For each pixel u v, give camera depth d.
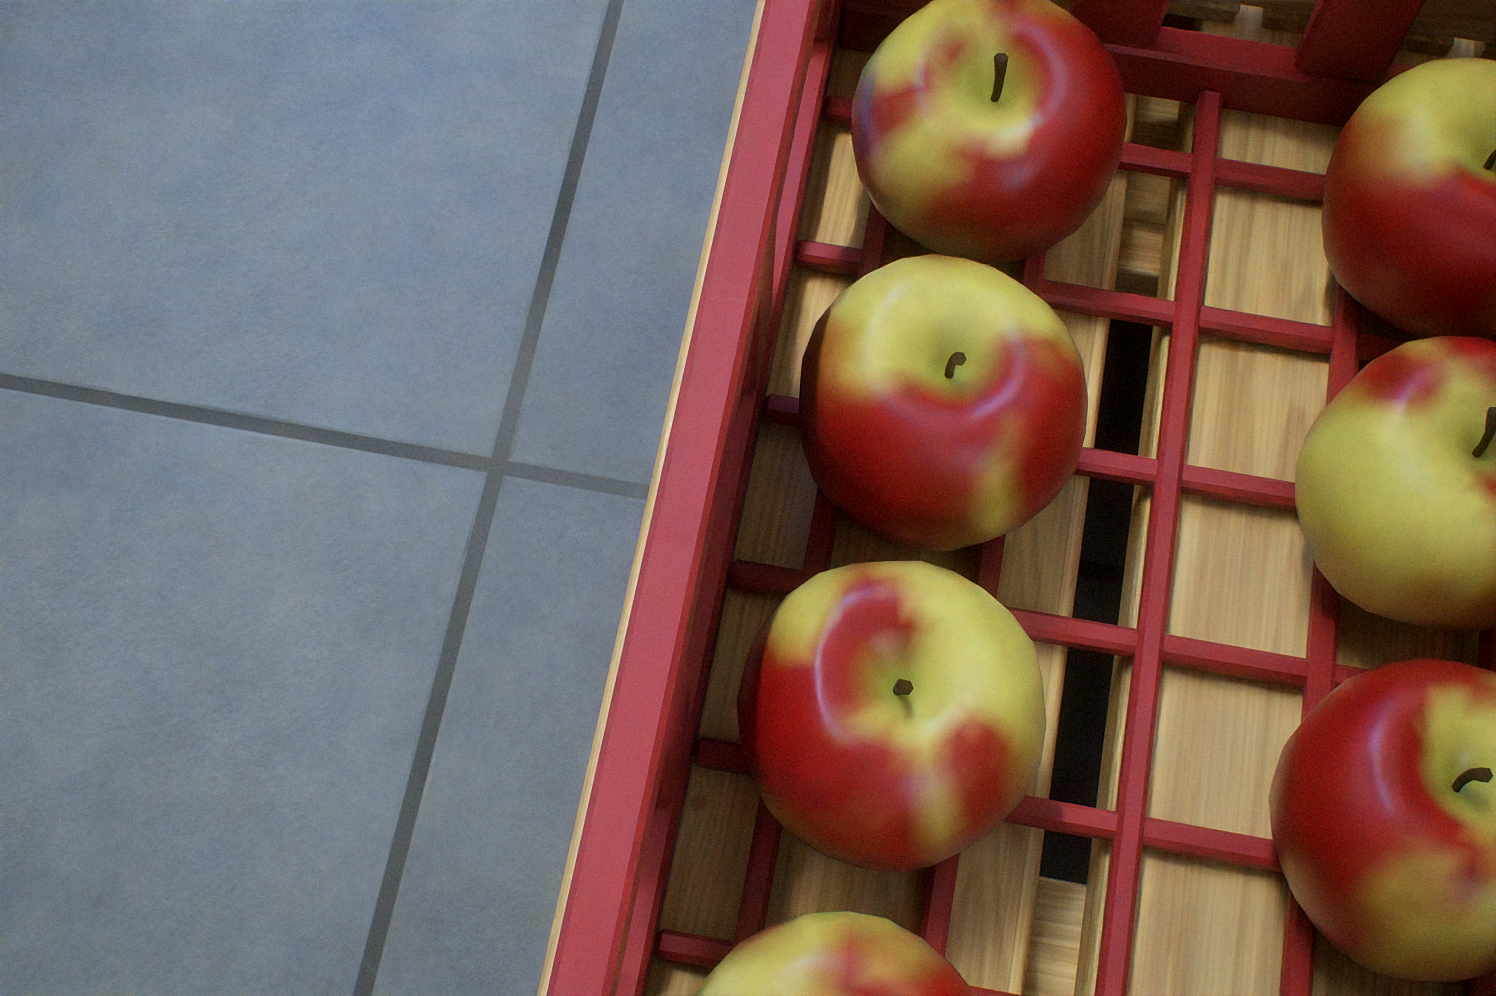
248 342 0.744
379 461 0.726
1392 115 0.538
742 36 0.801
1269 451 0.574
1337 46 0.584
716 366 0.448
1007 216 0.541
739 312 0.454
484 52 0.796
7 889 0.663
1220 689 0.546
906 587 0.480
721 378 0.447
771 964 0.446
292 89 0.788
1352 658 0.550
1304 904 0.491
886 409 0.499
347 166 0.774
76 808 0.674
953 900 0.522
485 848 0.671
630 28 0.801
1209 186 0.596
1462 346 0.511
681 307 0.752
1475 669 0.486
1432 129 0.532
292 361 0.741
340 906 0.663
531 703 0.691
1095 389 0.581
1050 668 0.548
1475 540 0.489
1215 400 0.580
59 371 0.738
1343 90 0.599
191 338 0.744
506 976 0.655
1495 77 0.539
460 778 0.680
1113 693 0.558
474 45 0.797
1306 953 0.508
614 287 0.755
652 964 0.515
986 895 0.523
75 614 0.701
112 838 0.671
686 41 0.799
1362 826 0.462
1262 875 0.526
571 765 0.683
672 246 0.762
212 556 0.710
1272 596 0.557
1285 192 0.602
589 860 0.404
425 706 0.690
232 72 0.790
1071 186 0.541
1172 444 0.563
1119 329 0.751
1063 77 0.538
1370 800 0.462
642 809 0.409
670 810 0.508
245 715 0.688
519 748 0.685
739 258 0.459
